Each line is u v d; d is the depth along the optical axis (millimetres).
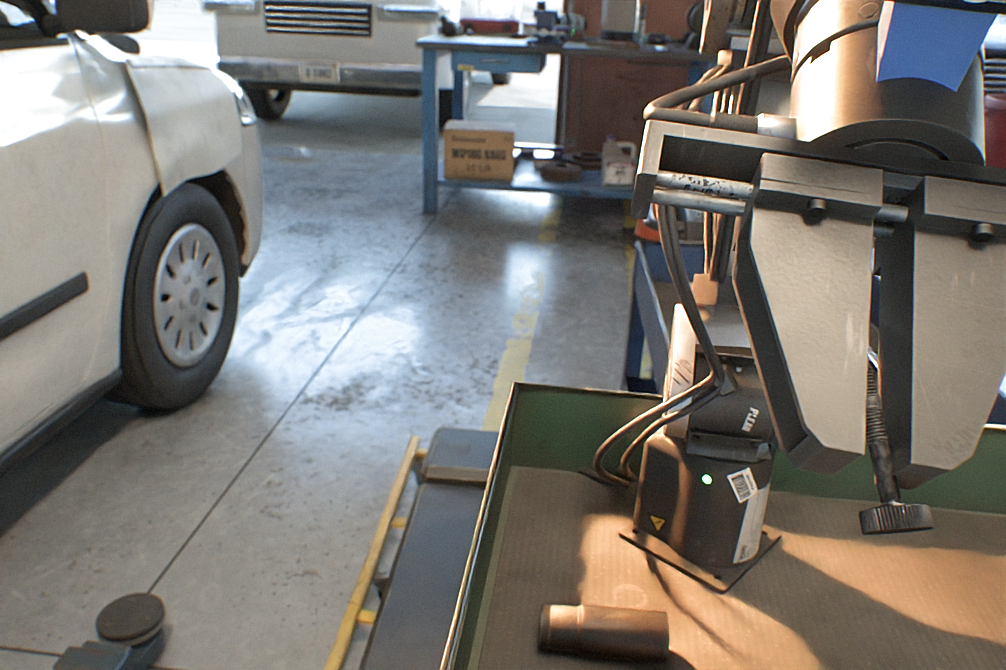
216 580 1778
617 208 4878
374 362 2812
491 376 2744
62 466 2162
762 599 545
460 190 5158
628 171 4426
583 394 653
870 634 519
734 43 551
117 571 1794
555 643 483
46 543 1872
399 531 1958
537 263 3865
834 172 230
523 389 659
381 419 2451
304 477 2154
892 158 238
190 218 2360
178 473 2151
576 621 483
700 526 558
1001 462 631
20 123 1623
